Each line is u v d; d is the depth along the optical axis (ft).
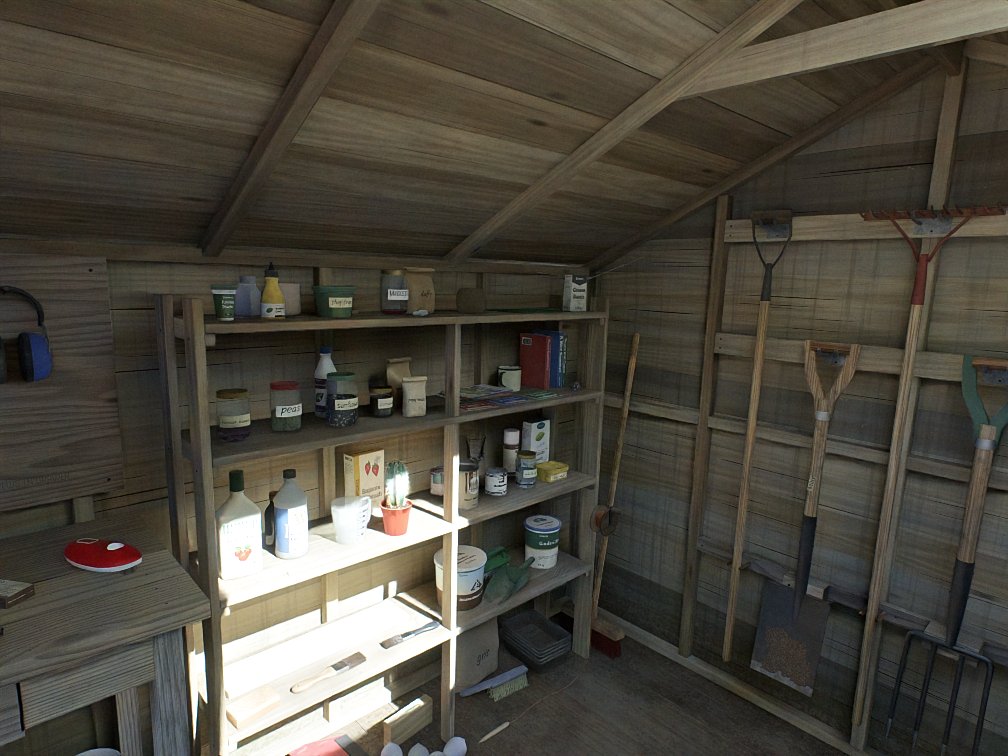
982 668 5.391
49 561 3.859
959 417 5.335
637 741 6.292
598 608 8.581
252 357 5.284
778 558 6.650
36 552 3.979
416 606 6.366
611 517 7.160
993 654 5.163
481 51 3.615
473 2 3.236
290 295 4.879
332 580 6.023
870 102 5.493
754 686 7.005
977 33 3.205
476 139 4.504
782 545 6.604
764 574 6.584
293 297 4.902
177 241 4.717
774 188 6.302
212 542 4.224
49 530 4.313
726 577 7.130
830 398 5.730
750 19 3.914
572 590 8.820
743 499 6.457
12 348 4.028
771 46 3.957
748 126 5.531
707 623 7.381
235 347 5.173
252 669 5.208
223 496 5.289
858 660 6.146
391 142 4.245
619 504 8.184
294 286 4.898
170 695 3.489
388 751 5.774
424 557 6.964
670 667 7.513
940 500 5.504
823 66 3.751
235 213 4.317
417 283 5.610
